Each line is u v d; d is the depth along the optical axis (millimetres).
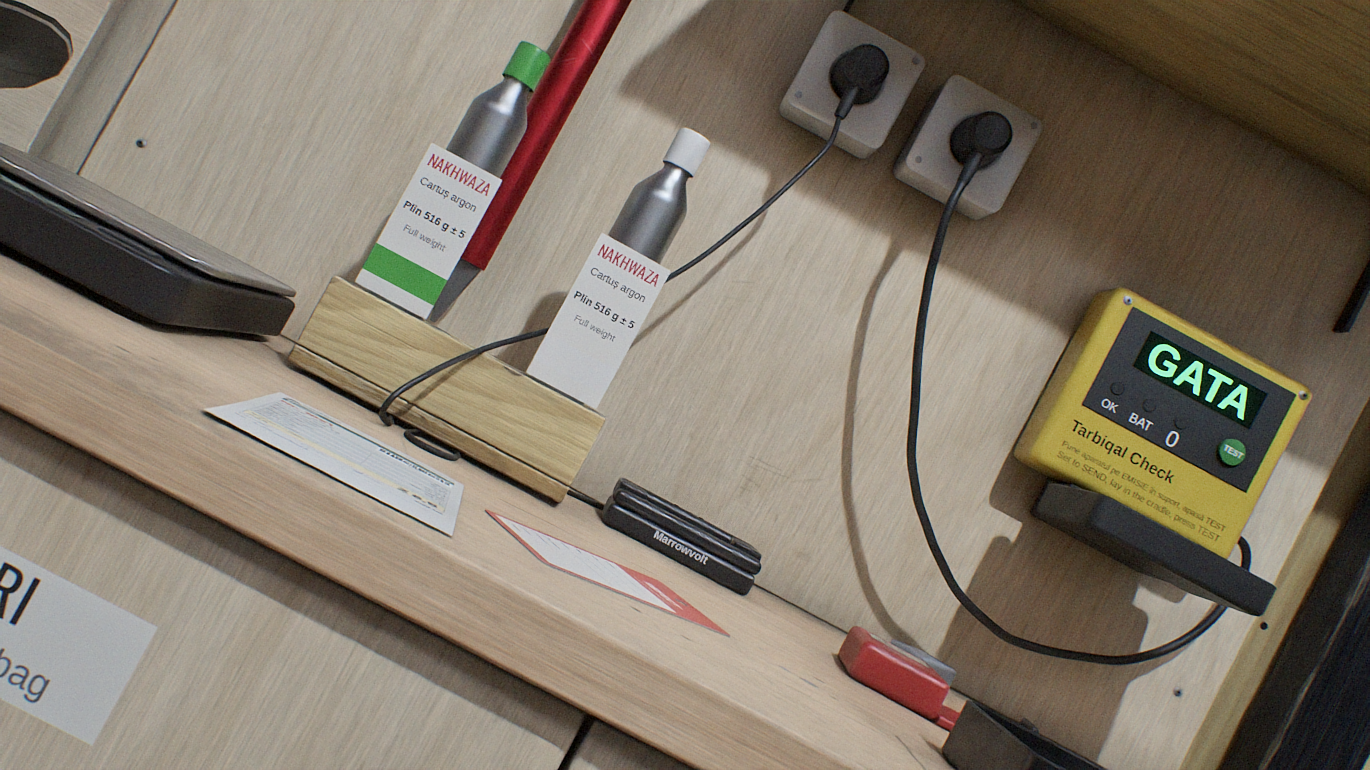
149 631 413
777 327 851
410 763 417
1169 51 816
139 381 416
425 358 677
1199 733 888
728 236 767
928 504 853
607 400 844
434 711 418
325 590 417
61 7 830
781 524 848
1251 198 869
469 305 841
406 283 688
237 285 652
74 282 569
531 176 801
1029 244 861
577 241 845
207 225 834
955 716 647
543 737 419
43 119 828
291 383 618
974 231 859
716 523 846
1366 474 898
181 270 563
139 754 413
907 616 851
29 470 413
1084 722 855
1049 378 859
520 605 408
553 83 798
